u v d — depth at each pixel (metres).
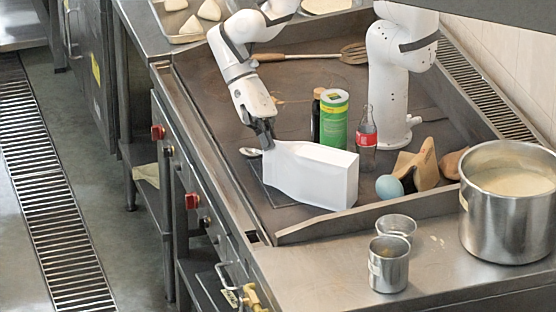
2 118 5.739
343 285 3.441
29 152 5.557
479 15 2.092
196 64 4.282
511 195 3.518
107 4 4.901
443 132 3.974
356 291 3.422
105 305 4.823
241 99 3.682
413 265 3.501
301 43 4.378
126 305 4.798
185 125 4.021
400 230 3.601
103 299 4.848
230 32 3.690
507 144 3.580
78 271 4.956
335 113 3.763
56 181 5.384
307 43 4.378
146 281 4.900
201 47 4.301
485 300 3.470
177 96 4.218
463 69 4.042
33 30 6.064
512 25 2.117
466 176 3.568
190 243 5.069
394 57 3.762
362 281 3.453
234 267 3.730
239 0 4.603
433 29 3.717
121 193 5.316
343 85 4.179
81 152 5.537
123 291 4.857
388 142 3.913
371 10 4.404
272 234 3.606
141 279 4.909
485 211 3.436
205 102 4.110
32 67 6.056
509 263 3.487
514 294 3.486
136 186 5.352
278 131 3.985
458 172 3.790
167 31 4.443
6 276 4.927
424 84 4.157
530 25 2.125
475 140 3.888
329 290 3.426
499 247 3.468
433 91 4.103
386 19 3.745
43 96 5.869
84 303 4.834
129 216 5.201
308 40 4.392
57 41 5.946
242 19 3.665
